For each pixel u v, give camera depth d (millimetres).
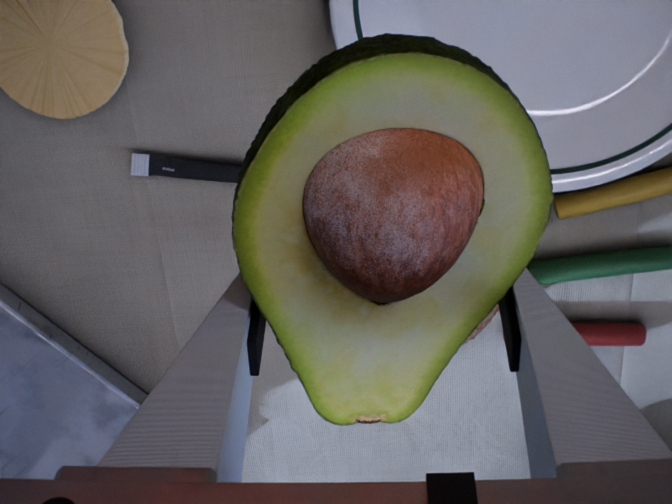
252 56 496
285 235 218
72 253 558
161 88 505
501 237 224
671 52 475
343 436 628
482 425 623
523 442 630
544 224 222
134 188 536
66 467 179
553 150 499
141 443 192
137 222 547
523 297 236
